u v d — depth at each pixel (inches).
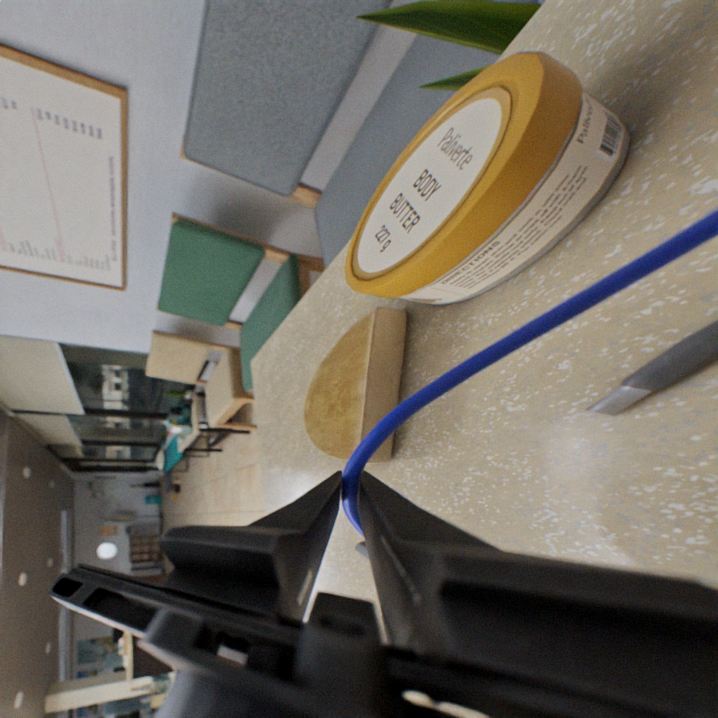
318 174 34.47
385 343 7.05
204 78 23.77
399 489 7.41
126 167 33.16
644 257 2.33
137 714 256.30
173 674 74.71
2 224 38.92
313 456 10.72
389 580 2.63
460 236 4.33
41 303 53.58
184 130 30.13
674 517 3.72
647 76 3.85
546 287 4.80
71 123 29.20
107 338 64.68
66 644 234.18
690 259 3.59
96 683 159.98
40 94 27.14
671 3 3.68
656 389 3.75
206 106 25.32
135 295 52.38
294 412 11.84
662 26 3.74
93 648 271.57
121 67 25.78
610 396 4.00
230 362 60.12
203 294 45.45
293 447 11.96
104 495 299.72
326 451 8.52
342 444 7.87
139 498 308.98
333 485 3.70
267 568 2.07
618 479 4.14
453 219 4.21
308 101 24.73
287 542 2.26
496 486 5.49
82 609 3.03
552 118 3.46
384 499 3.05
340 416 7.92
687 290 3.61
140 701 238.41
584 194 4.12
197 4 22.72
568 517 4.61
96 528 292.03
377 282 5.47
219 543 2.12
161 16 23.21
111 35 24.05
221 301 46.67
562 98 3.42
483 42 10.62
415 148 4.75
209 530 2.30
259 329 46.71
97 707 264.28
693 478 3.59
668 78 3.71
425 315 6.70
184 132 27.40
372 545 3.26
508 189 3.86
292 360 11.91
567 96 3.43
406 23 10.26
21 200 36.08
